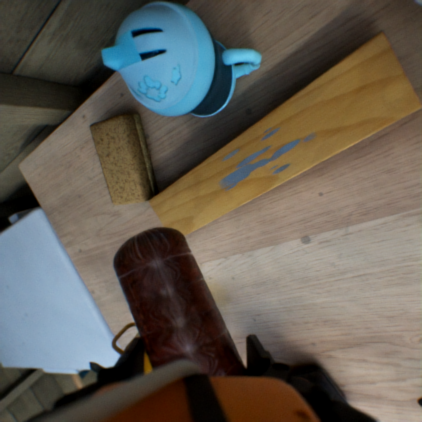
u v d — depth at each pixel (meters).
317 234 0.292
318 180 0.272
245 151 0.263
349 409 0.115
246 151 0.263
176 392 0.104
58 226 0.503
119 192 0.351
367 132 0.214
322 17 0.225
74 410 0.061
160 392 0.104
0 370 1.362
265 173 0.262
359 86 0.206
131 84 0.188
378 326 0.298
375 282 0.282
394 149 0.235
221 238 0.350
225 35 0.263
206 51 0.187
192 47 0.179
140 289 0.165
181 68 0.180
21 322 0.866
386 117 0.205
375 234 0.266
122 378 0.131
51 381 1.541
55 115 0.382
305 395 0.123
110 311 0.527
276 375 0.131
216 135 0.303
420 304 0.270
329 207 0.276
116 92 0.342
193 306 0.166
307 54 0.239
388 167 0.241
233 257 0.352
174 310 0.160
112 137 0.324
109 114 0.359
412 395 0.308
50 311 0.748
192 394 0.099
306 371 0.347
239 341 0.401
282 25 0.239
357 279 0.290
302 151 0.240
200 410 0.086
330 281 0.304
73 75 0.385
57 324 0.757
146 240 0.171
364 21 0.214
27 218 0.630
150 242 0.170
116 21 0.320
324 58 0.234
